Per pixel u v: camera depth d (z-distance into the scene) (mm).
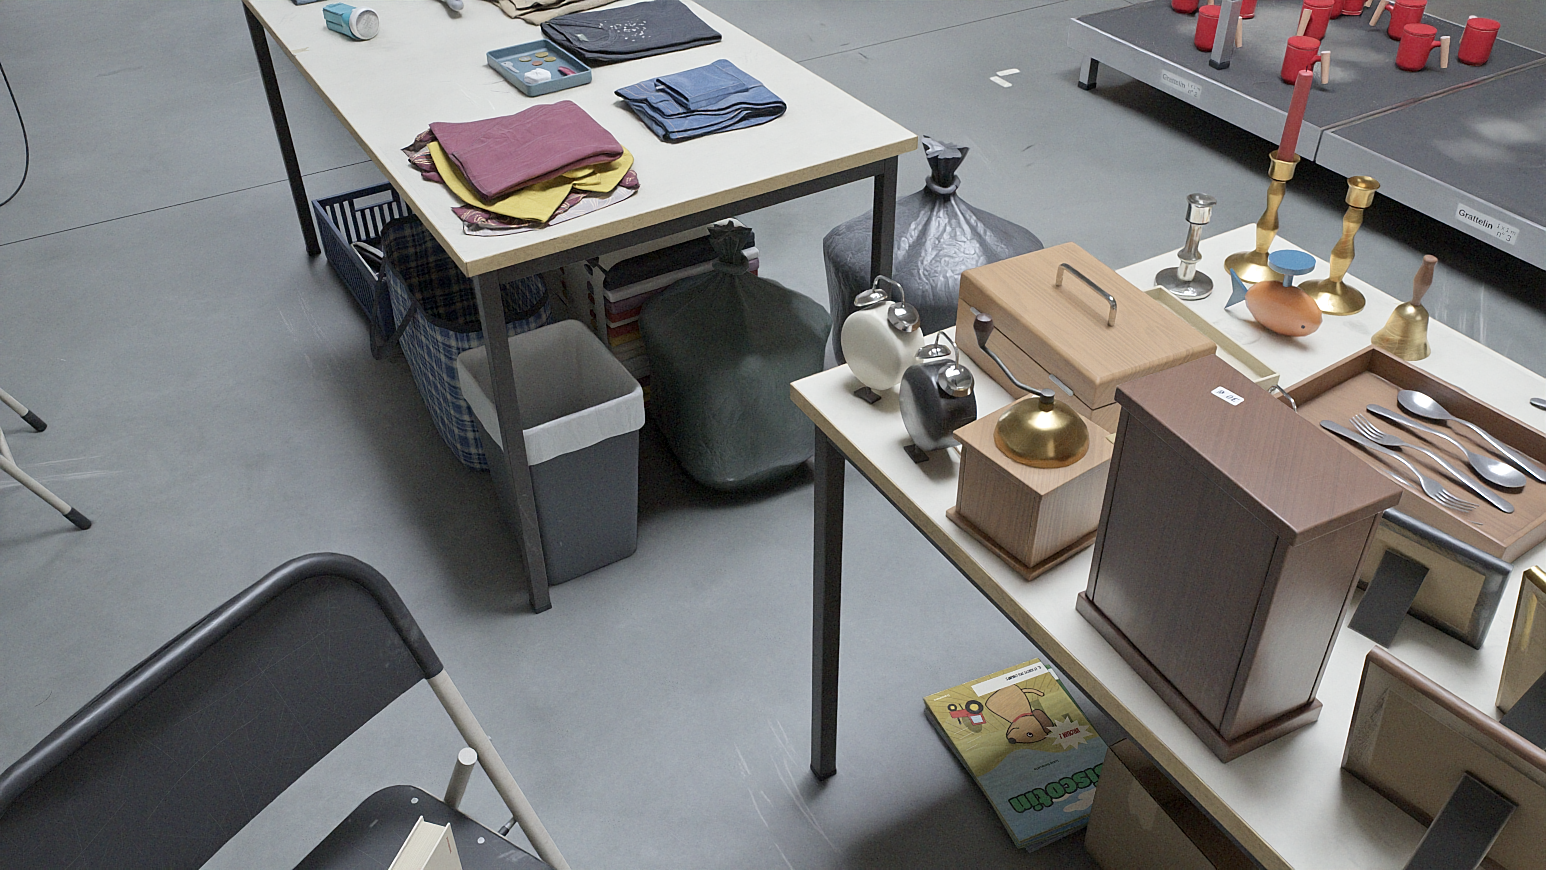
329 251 3254
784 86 2313
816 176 2067
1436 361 1589
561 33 2515
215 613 1196
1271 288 1613
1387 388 1532
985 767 1963
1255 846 1050
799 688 2135
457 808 1459
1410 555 1188
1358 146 3281
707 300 2374
